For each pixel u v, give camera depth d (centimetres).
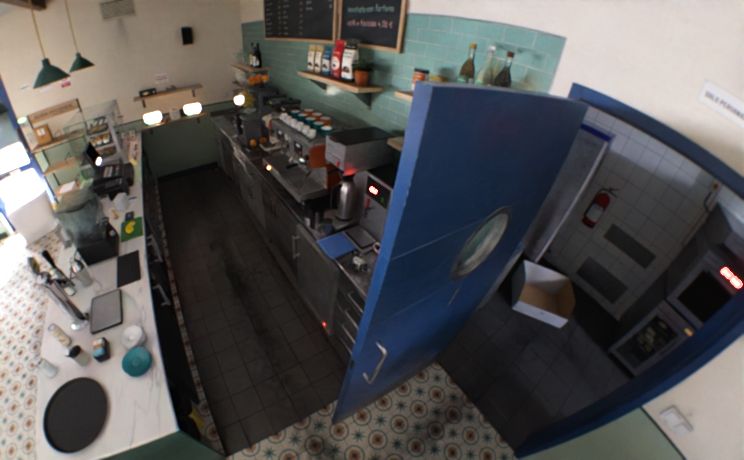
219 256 298.6
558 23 69.0
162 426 94.1
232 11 319.3
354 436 169.8
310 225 192.2
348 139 154.2
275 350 218.7
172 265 286.2
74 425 87.3
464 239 77.2
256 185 283.3
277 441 166.7
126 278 150.9
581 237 252.2
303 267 221.3
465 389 191.4
